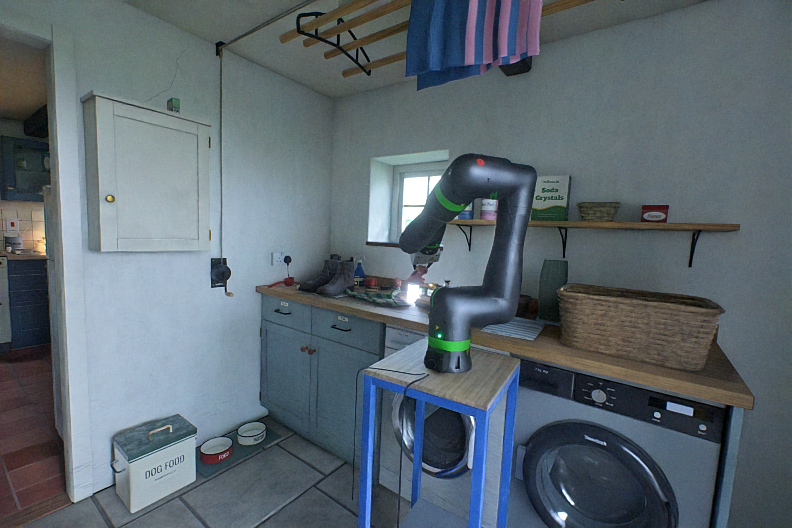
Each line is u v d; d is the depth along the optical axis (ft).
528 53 3.014
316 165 8.193
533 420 4.195
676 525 3.440
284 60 6.583
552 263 5.110
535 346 3.999
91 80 4.850
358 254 7.748
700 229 4.083
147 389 5.769
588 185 5.362
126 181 4.832
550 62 5.587
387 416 5.409
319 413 6.389
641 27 4.880
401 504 5.369
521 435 4.290
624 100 5.039
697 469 3.314
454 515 4.182
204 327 6.432
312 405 6.459
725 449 3.151
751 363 4.402
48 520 4.797
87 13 4.753
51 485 5.423
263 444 6.665
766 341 4.313
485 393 3.020
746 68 4.294
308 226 8.170
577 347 3.985
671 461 3.428
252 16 5.250
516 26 2.929
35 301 10.942
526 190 3.410
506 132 6.055
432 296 3.539
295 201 7.807
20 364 9.788
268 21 5.257
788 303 4.187
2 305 10.296
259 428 7.104
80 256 4.895
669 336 3.482
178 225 5.417
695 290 4.684
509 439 3.955
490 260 3.694
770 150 4.210
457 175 3.175
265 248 7.305
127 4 5.091
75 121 4.723
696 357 3.396
